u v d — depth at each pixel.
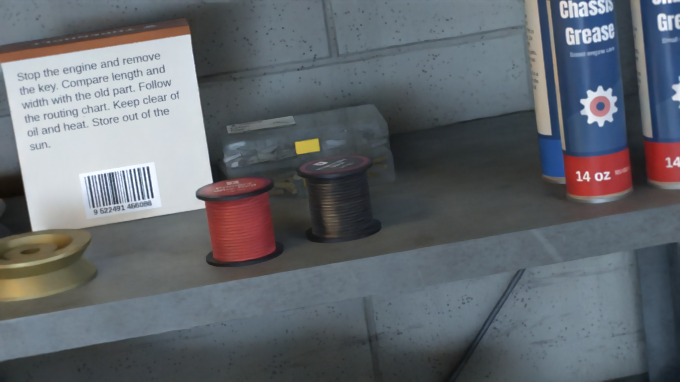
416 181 1.565
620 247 1.379
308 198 1.415
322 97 1.772
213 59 1.745
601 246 1.376
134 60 1.533
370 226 1.418
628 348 1.886
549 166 1.491
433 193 1.514
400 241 1.378
